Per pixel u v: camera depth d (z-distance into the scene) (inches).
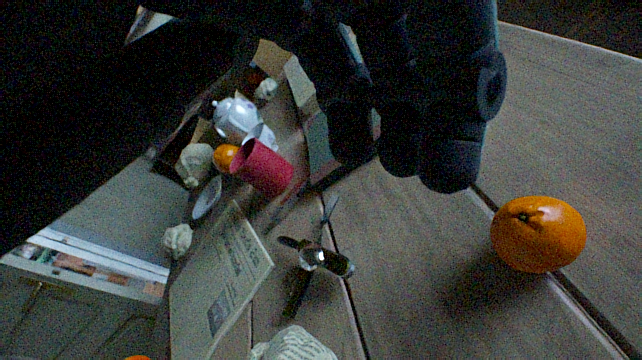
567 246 7.54
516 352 8.27
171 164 112.94
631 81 9.72
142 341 59.82
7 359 54.58
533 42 13.34
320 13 2.95
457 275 10.46
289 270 17.19
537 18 54.98
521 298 8.82
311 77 3.37
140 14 94.24
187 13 2.40
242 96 41.86
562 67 11.72
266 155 21.18
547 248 7.64
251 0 2.50
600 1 47.59
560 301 8.17
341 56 3.16
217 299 20.47
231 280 20.46
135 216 99.72
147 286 133.08
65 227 80.05
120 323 54.30
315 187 18.64
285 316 14.90
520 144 11.30
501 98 2.46
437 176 2.45
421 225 12.54
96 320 52.39
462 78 2.19
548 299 8.37
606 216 8.41
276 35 2.92
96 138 2.00
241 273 20.01
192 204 37.66
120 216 95.49
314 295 14.80
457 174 2.39
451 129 2.34
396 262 12.47
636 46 40.20
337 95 3.39
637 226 7.85
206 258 25.25
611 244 8.04
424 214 12.72
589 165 9.35
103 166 2.12
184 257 30.00
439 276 10.89
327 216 17.78
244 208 25.93
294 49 3.21
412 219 13.02
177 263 30.53
